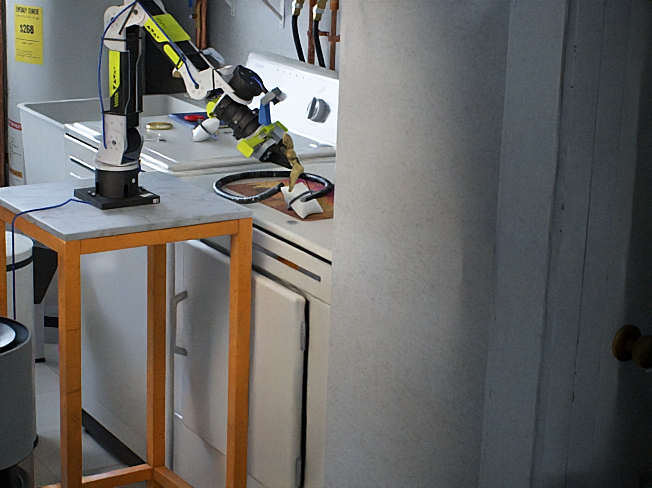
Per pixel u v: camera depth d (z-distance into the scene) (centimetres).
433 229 276.8
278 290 330.0
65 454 321.7
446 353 277.6
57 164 465.3
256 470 347.6
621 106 241.3
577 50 233.9
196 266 362.5
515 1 244.4
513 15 245.2
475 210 265.4
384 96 285.7
